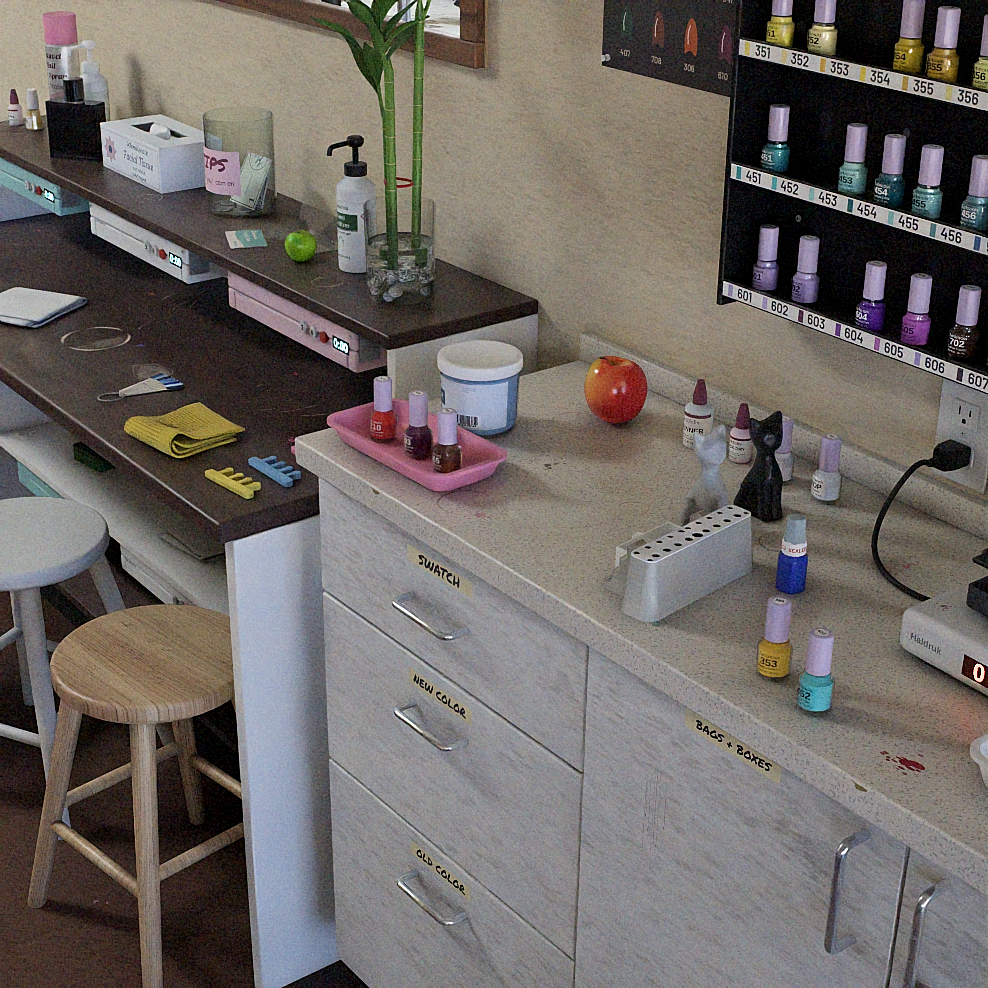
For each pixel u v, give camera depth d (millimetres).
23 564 2629
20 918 2542
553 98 2130
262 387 2475
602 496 1820
